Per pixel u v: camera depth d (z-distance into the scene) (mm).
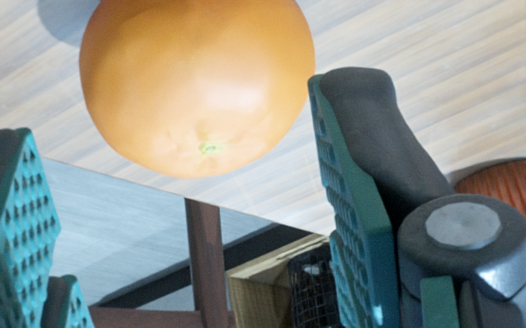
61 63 305
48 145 354
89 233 2486
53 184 2185
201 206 865
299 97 257
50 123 339
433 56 341
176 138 252
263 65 243
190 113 244
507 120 401
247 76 242
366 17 311
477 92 373
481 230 114
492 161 440
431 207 120
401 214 127
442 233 114
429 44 333
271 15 246
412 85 359
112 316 788
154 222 2489
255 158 271
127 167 382
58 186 2199
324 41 320
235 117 247
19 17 278
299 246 2536
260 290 2745
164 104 243
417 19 317
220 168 269
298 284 2702
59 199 2264
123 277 2839
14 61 299
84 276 2778
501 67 357
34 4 274
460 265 110
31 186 154
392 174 129
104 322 781
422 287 109
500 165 442
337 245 170
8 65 300
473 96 375
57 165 2101
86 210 2349
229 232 2642
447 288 108
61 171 2131
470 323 103
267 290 2770
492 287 111
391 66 343
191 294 2715
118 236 2537
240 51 241
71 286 171
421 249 113
